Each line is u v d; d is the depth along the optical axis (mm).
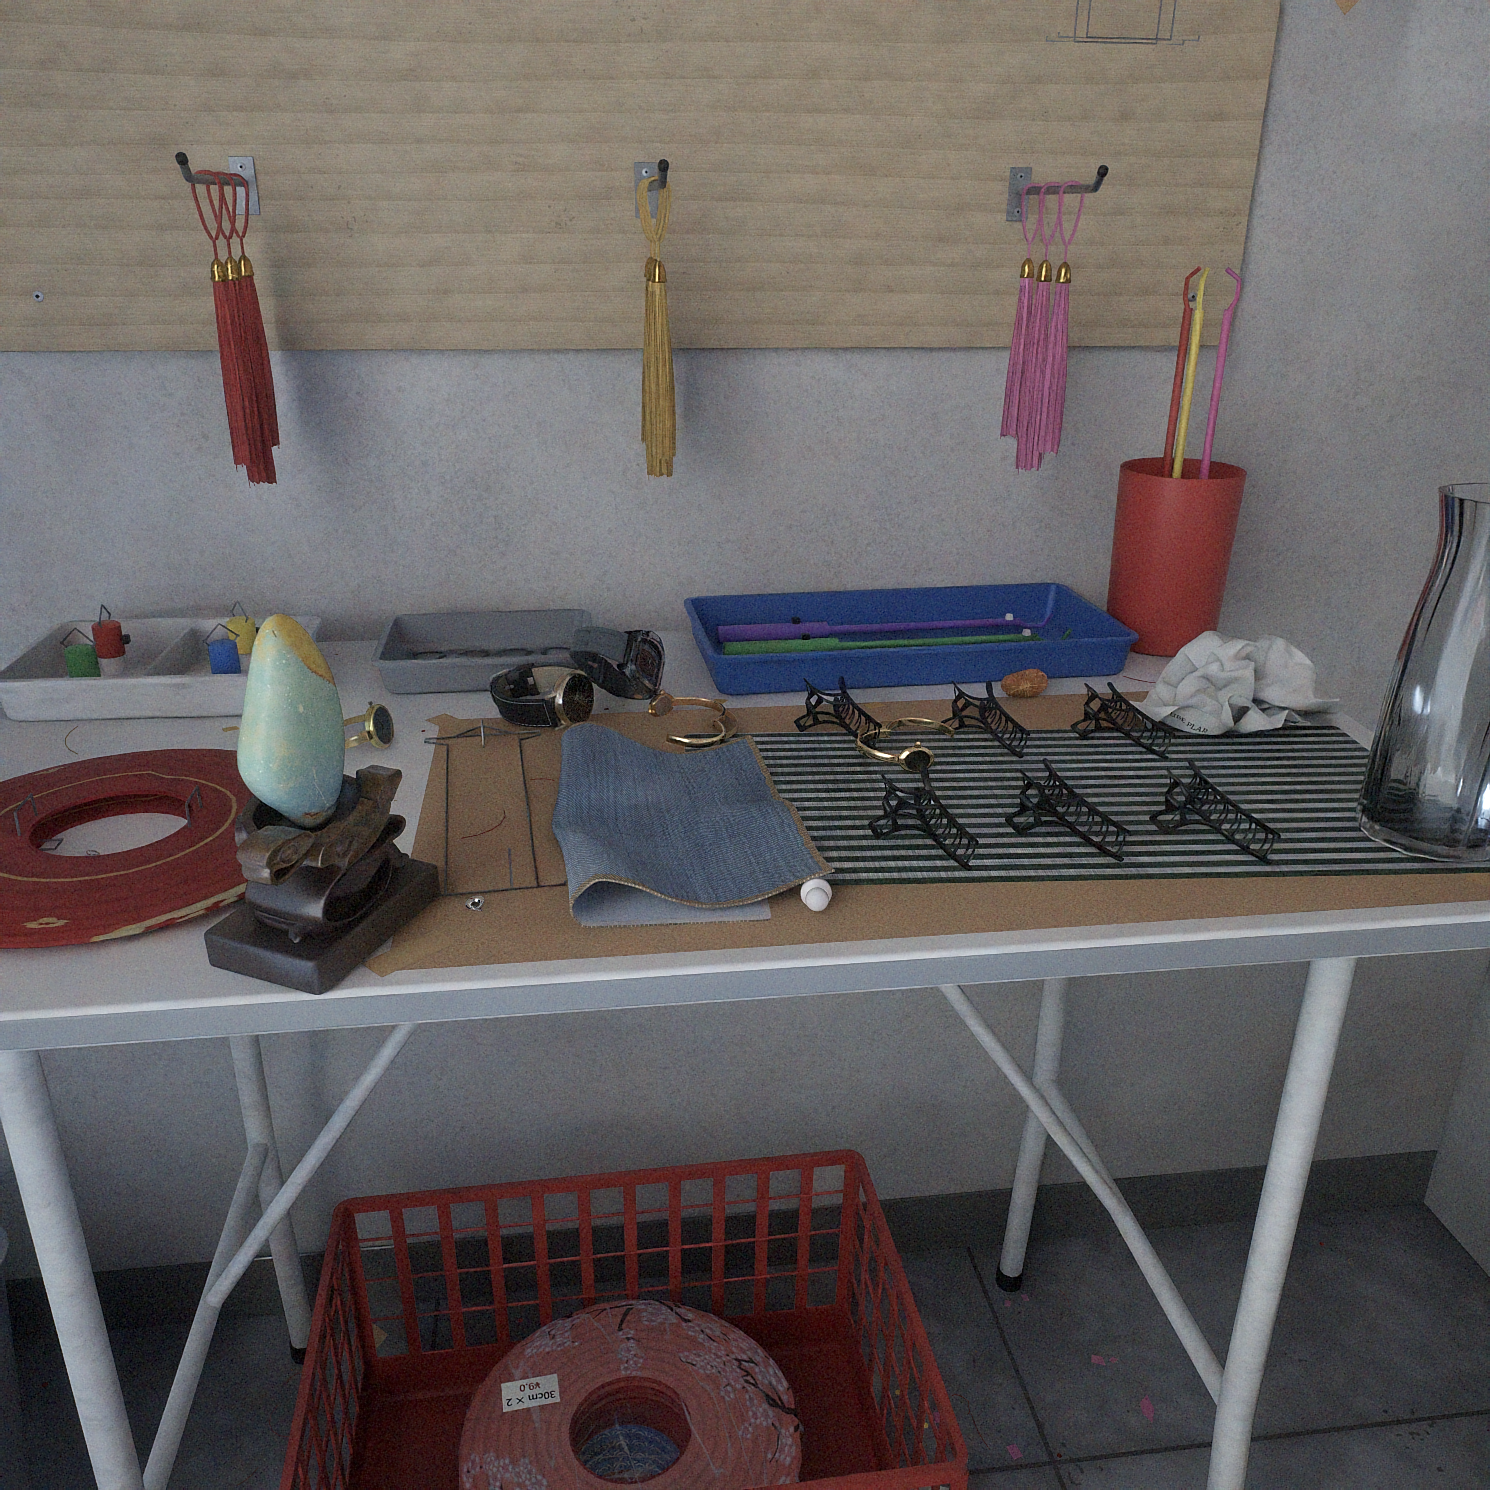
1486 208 1097
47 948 639
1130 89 1010
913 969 643
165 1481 869
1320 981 776
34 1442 1234
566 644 1085
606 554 1111
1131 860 730
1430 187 1084
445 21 930
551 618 1082
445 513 1079
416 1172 1335
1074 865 724
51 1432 1245
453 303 1003
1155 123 1022
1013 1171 1445
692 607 1076
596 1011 1289
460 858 730
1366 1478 1210
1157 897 694
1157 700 952
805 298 1037
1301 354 1125
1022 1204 1353
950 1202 1444
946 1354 1337
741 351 1060
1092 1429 1256
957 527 1144
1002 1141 1425
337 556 1081
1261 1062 1431
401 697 971
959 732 908
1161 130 1024
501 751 875
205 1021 601
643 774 809
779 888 677
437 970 623
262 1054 1256
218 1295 999
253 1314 1373
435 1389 1285
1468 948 688
